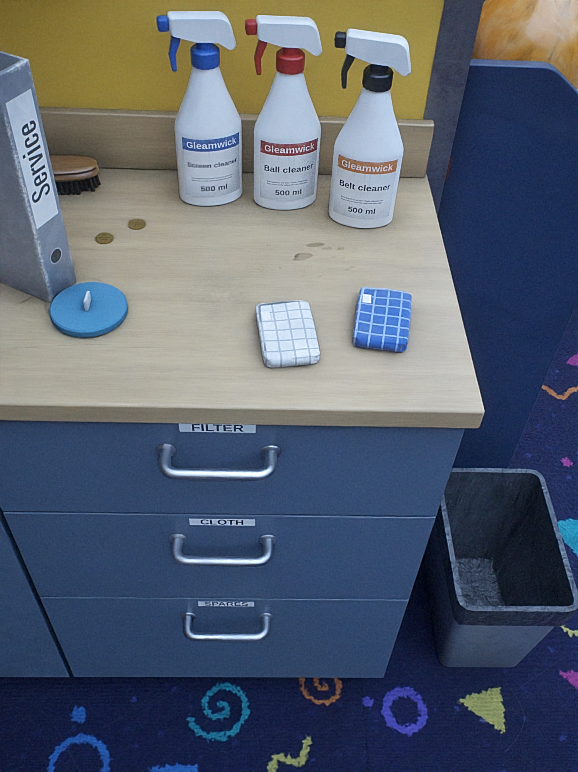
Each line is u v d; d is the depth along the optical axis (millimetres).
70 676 1526
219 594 1195
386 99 959
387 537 1077
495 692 1541
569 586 1370
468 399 867
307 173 1070
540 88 1129
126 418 854
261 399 853
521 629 1409
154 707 1492
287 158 1042
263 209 1106
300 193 1089
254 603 1220
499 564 1713
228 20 946
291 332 905
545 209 1286
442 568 1504
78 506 1009
